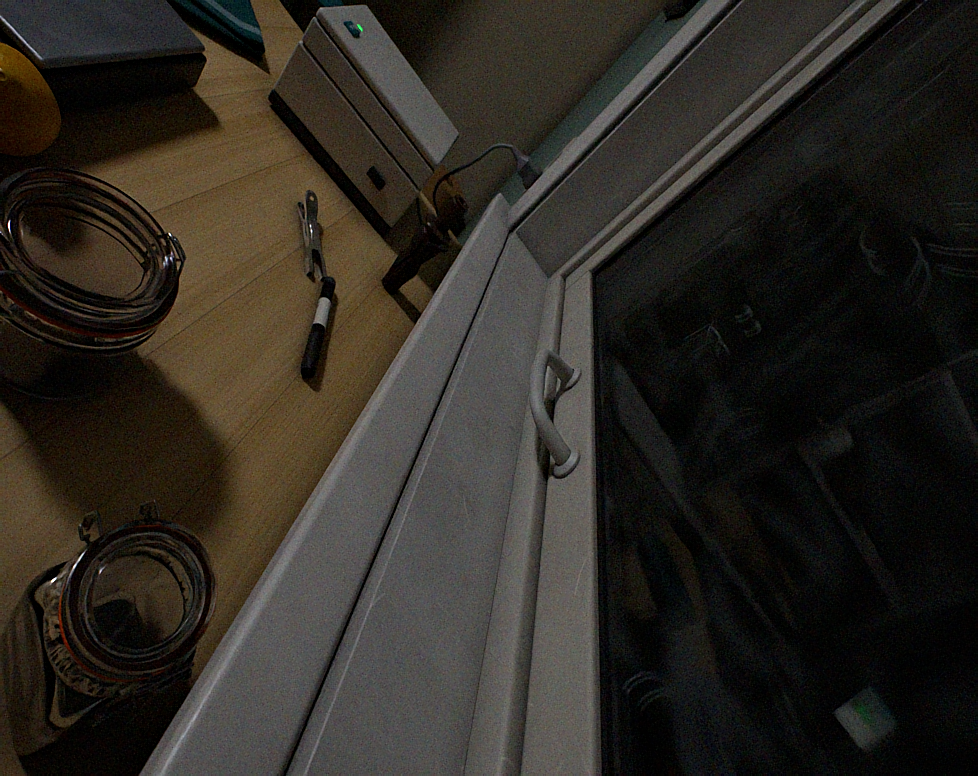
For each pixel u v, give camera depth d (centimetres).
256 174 56.7
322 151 67.0
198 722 15.3
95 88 41.4
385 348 60.7
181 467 35.3
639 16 122.5
